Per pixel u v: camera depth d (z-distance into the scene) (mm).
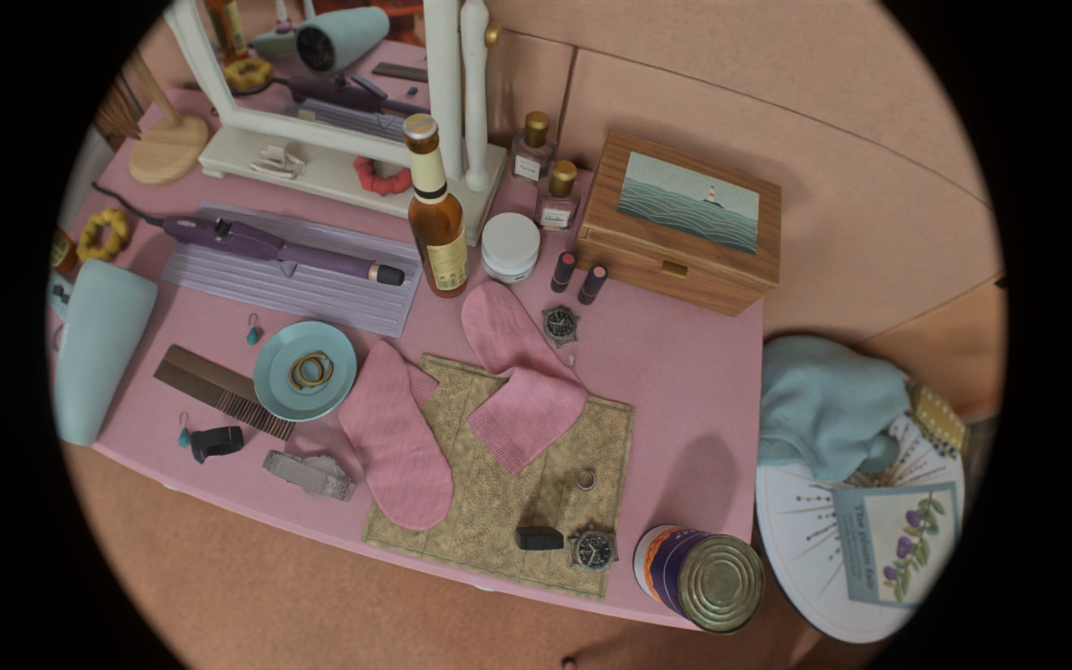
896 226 528
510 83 492
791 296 756
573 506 411
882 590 592
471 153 450
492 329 466
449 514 399
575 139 550
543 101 506
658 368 475
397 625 995
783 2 330
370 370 431
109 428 392
